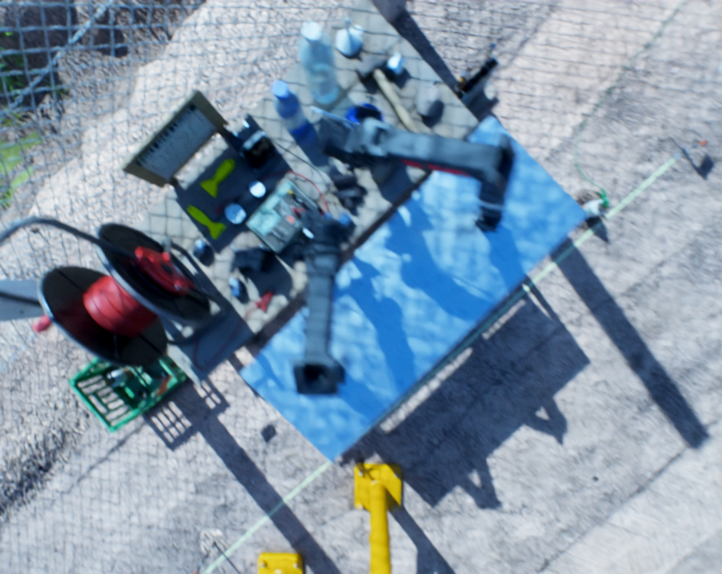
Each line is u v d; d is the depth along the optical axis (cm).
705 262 165.6
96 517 185.3
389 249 104.9
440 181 102.9
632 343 169.6
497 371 172.7
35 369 179.8
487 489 177.7
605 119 161.8
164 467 181.9
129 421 167.8
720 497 174.4
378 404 108.8
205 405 178.6
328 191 107.5
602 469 175.1
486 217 89.5
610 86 160.6
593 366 171.1
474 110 159.9
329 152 72.2
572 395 172.5
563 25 159.1
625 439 173.5
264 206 103.0
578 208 102.3
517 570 180.7
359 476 175.8
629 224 165.3
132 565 186.9
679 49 158.5
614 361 170.6
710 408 171.0
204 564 185.6
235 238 109.5
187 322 84.3
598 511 176.9
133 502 184.0
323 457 178.9
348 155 70.5
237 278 110.5
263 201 108.3
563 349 170.9
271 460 179.9
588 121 162.1
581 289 168.3
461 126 104.8
